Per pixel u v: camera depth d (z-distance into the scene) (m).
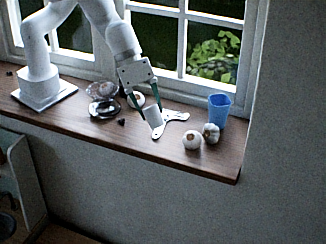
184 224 1.281
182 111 1.279
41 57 1.243
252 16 1.064
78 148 1.273
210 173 1.061
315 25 0.735
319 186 0.963
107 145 1.165
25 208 1.419
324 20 0.721
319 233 1.059
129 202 1.332
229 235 1.223
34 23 1.175
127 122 1.232
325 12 0.710
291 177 0.985
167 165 1.110
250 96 1.200
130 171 1.232
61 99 1.327
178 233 1.325
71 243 1.476
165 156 1.109
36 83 1.270
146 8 1.198
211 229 1.241
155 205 1.283
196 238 1.301
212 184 1.118
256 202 1.089
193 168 1.076
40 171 1.456
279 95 0.864
